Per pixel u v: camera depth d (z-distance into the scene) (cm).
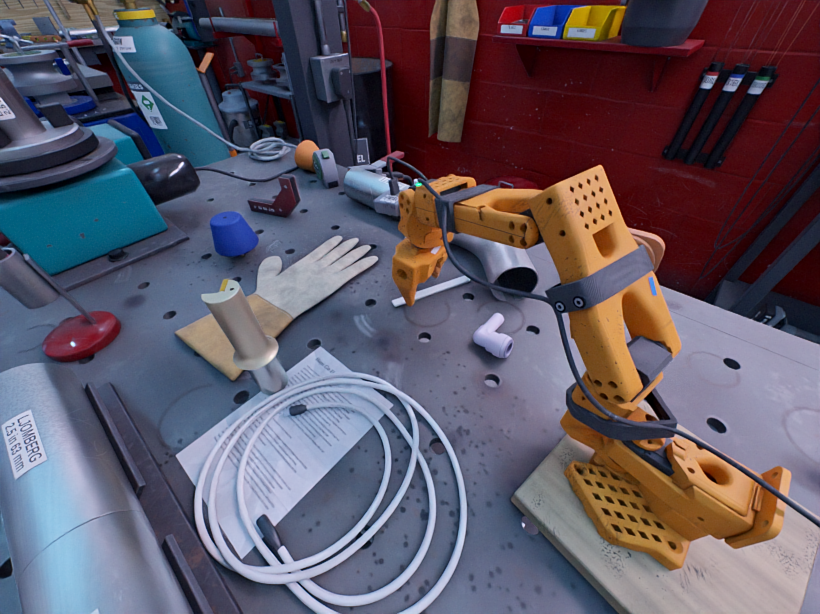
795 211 126.6
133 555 20.4
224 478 30.6
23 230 46.8
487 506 28.5
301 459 31.6
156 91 86.8
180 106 90.6
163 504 28.5
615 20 127.9
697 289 168.7
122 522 21.8
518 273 49.2
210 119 98.4
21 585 19.1
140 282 51.4
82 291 50.2
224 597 24.1
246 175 79.4
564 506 26.7
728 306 141.4
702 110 132.6
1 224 45.0
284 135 319.4
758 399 35.0
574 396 24.8
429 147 230.0
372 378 37.3
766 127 124.0
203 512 28.7
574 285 19.3
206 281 51.2
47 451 24.0
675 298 46.1
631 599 22.7
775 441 31.8
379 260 54.0
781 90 117.0
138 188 54.3
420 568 25.6
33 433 24.9
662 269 174.4
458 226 27.2
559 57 153.8
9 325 45.4
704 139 133.7
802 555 24.1
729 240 149.4
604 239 21.0
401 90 219.7
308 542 27.0
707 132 131.9
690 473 21.6
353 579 25.2
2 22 244.6
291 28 89.5
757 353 39.2
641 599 22.7
